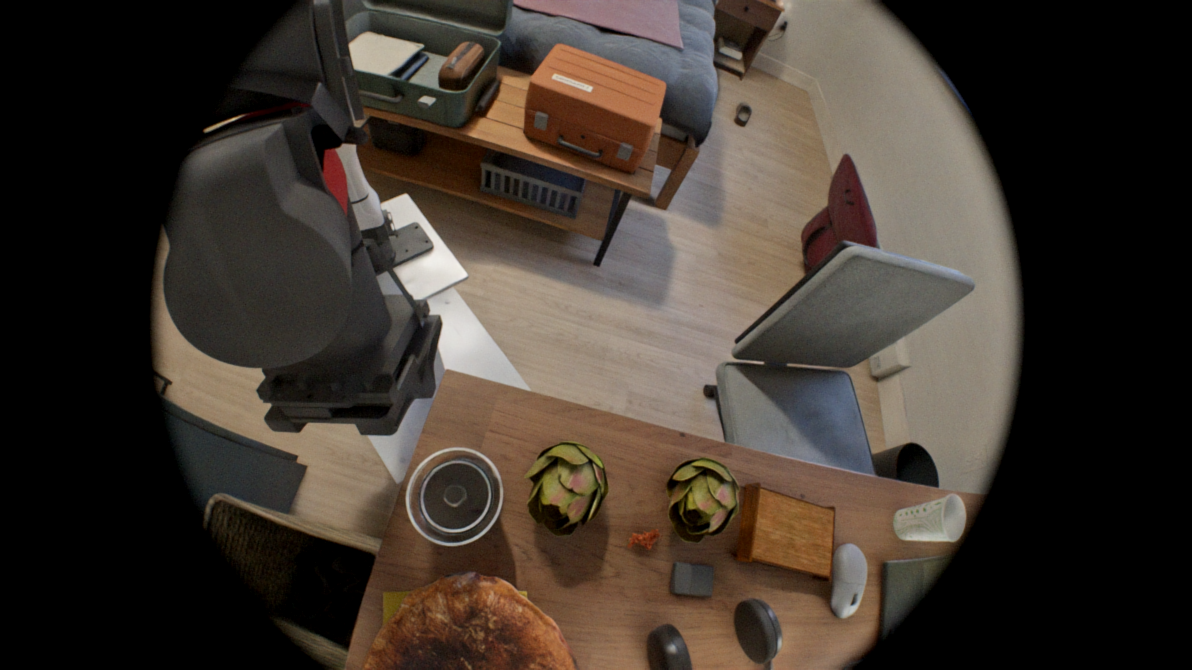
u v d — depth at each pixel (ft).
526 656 0.978
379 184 5.066
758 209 6.738
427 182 4.577
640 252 5.593
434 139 4.935
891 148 6.429
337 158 0.542
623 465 1.731
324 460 3.461
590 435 1.758
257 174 0.293
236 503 1.864
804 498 1.856
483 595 1.050
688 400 4.683
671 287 5.431
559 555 1.502
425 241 2.280
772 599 1.593
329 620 2.502
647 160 4.181
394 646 0.982
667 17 5.041
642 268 5.464
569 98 3.421
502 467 1.608
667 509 1.685
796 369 3.429
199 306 0.316
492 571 1.420
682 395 4.695
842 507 1.880
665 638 1.285
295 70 0.410
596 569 1.508
